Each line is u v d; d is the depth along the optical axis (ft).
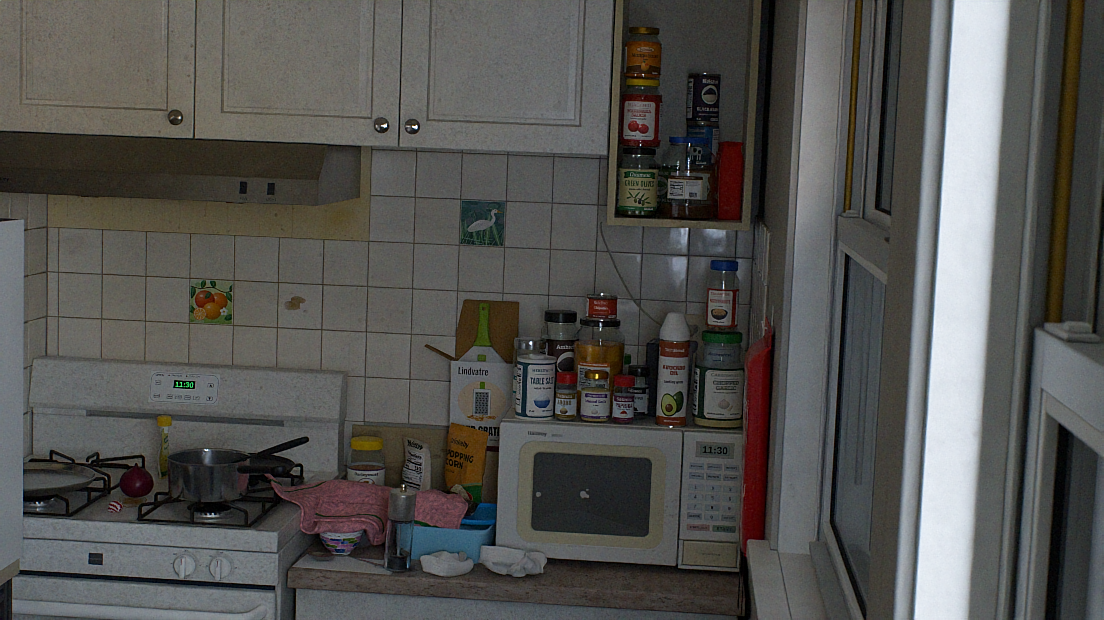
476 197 12.724
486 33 11.534
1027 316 3.388
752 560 8.074
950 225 3.447
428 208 12.766
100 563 10.959
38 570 11.001
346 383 12.834
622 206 11.678
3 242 9.725
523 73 11.541
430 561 11.038
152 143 11.686
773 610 7.237
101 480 12.320
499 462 11.340
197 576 10.910
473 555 11.345
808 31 7.957
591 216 12.663
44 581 10.954
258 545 10.830
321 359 12.976
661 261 12.654
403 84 11.621
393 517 11.027
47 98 11.865
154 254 12.994
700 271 12.637
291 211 12.881
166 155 11.586
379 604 11.086
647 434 11.225
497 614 11.022
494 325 12.765
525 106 11.564
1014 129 3.415
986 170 3.429
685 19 12.395
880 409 3.982
